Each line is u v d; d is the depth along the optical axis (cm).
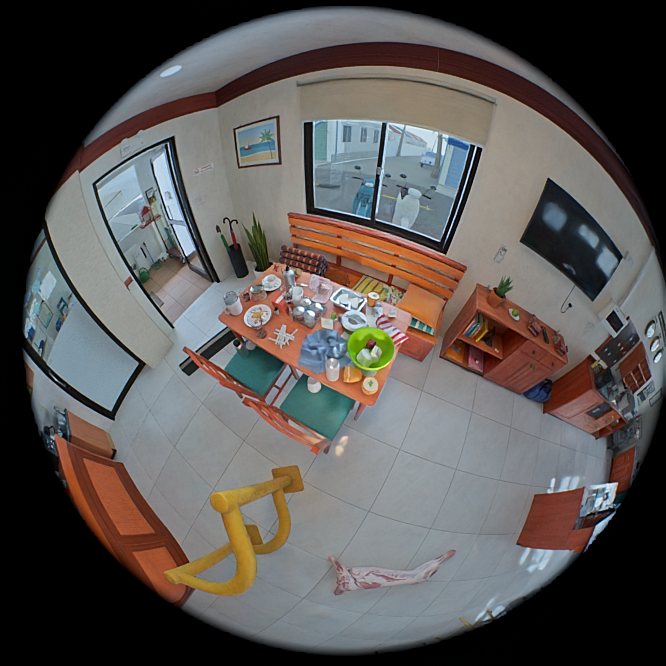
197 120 82.4
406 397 174.9
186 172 120.6
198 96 53.5
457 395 175.9
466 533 92.0
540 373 130.4
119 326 109.3
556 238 74.3
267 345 114.0
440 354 192.0
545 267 99.0
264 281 136.1
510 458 131.5
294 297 123.4
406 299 159.7
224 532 86.6
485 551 71.4
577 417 116.9
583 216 46.9
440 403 171.3
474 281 148.4
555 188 52.0
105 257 72.6
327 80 62.8
